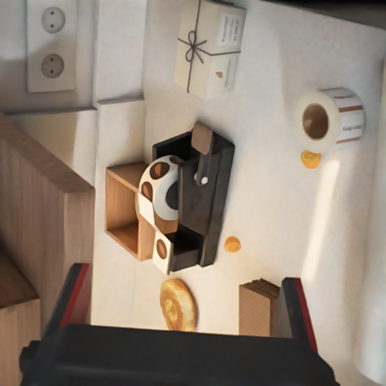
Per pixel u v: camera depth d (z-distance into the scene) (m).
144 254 1.032
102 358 0.222
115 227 1.124
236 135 0.896
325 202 0.776
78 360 0.220
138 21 1.030
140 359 0.222
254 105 0.853
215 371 0.219
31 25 0.930
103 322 1.219
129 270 1.206
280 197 0.842
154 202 0.877
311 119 0.731
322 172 0.772
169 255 0.944
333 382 0.234
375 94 0.688
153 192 0.874
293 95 0.790
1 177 0.852
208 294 1.022
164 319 1.154
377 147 0.653
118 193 1.102
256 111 0.852
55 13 0.950
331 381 0.233
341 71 0.721
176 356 0.225
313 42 0.748
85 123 1.037
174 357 0.224
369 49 0.684
